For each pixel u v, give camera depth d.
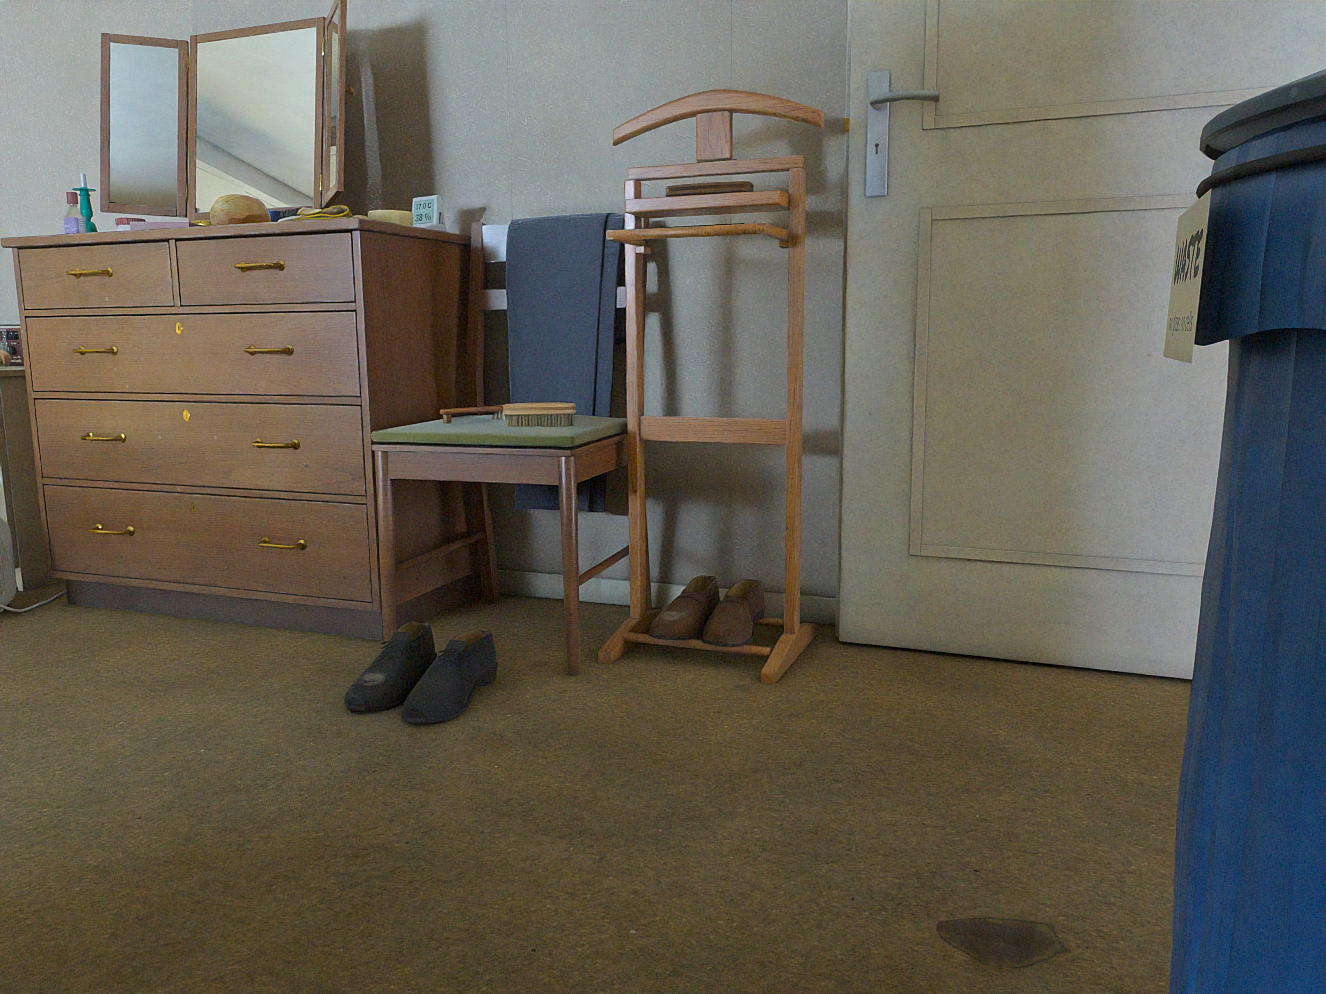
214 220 2.162
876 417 1.994
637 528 2.088
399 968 1.038
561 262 2.247
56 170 2.844
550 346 2.279
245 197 2.191
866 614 2.062
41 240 2.255
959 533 1.966
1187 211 0.690
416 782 1.468
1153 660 1.866
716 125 1.921
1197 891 0.693
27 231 2.918
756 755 1.551
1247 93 1.675
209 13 2.583
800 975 1.021
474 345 2.304
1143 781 1.451
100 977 1.027
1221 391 1.758
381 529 1.996
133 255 2.191
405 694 1.793
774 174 2.142
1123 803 1.384
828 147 2.094
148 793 1.440
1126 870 1.213
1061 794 1.412
